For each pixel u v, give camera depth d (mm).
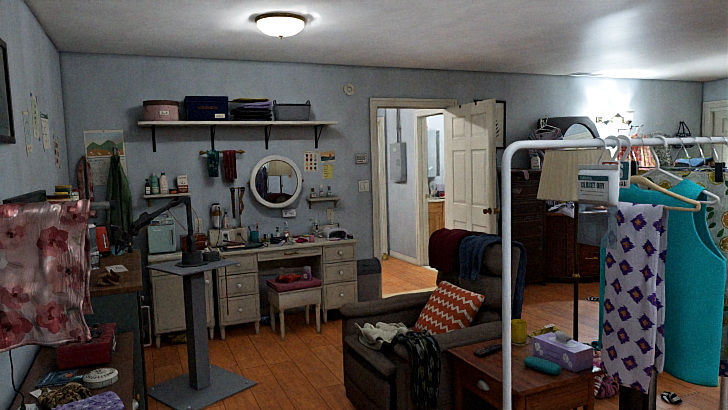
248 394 3345
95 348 2289
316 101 5048
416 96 5488
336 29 3707
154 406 3220
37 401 1973
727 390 1927
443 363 2486
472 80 5758
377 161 5343
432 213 7560
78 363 2271
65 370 2238
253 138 4827
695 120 7314
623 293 1712
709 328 1562
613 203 1544
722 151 7215
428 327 2835
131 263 3413
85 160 4240
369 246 5392
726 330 1611
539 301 5223
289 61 4864
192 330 3365
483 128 4996
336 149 5167
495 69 5698
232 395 3338
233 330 4619
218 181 4727
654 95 6943
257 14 3265
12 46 2489
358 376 2817
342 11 3256
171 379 3582
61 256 1196
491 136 4871
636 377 1699
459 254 2898
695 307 1583
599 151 2383
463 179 5401
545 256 5807
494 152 4873
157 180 4444
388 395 2535
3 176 2149
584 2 3222
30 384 2130
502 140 5969
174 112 4299
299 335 4435
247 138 4805
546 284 5883
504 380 1504
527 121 6110
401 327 2832
